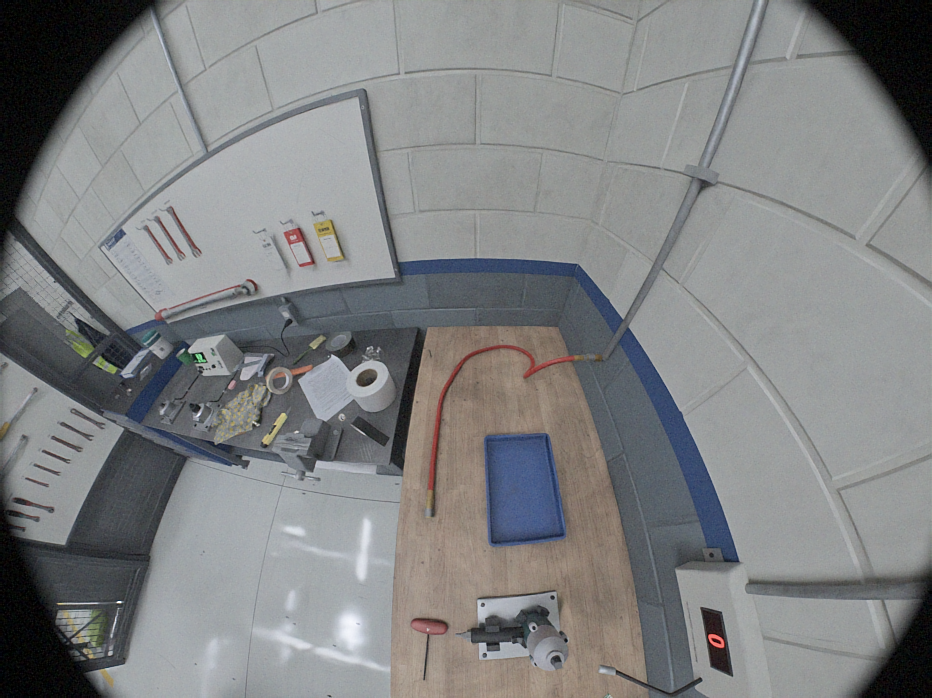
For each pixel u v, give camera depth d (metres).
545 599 0.375
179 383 0.740
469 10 0.171
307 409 0.699
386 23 0.176
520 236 0.677
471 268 0.775
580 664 0.272
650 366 0.436
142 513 0.672
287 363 0.845
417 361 1.112
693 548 0.259
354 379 0.663
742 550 0.171
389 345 0.914
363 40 0.198
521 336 0.959
